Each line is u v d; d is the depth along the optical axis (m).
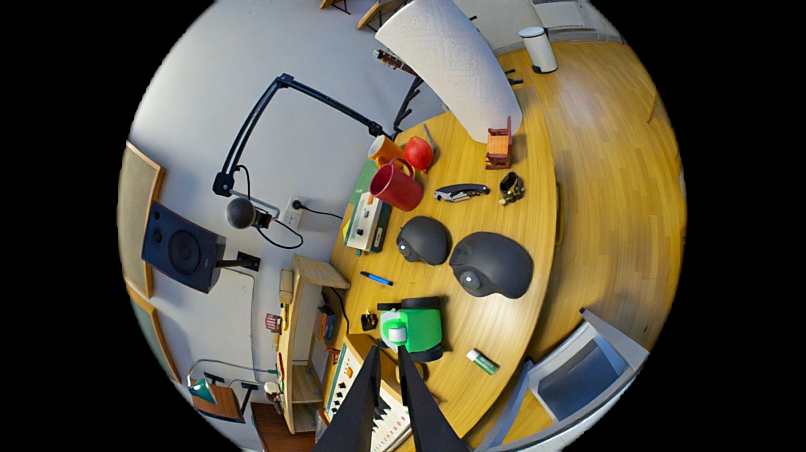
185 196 0.264
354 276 0.475
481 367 0.149
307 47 0.490
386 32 0.132
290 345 0.324
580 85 0.535
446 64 0.162
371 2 0.631
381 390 0.198
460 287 0.240
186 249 0.176
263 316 0.473
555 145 0.723
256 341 0.424
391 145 0.446
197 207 0.309
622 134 0.313
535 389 0.264
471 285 0.190
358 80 0.714
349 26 0.597
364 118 0.537
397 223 0.413
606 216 0.420
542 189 0.192
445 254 0.281
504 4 0.548
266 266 0.508
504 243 0.188
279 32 0.353
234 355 0.322
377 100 0.805
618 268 0.302
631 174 0.288
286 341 0.336
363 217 0.454
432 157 0.381
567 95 0.646
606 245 0.392
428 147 0.360
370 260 0.442
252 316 0.439
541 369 0.305
